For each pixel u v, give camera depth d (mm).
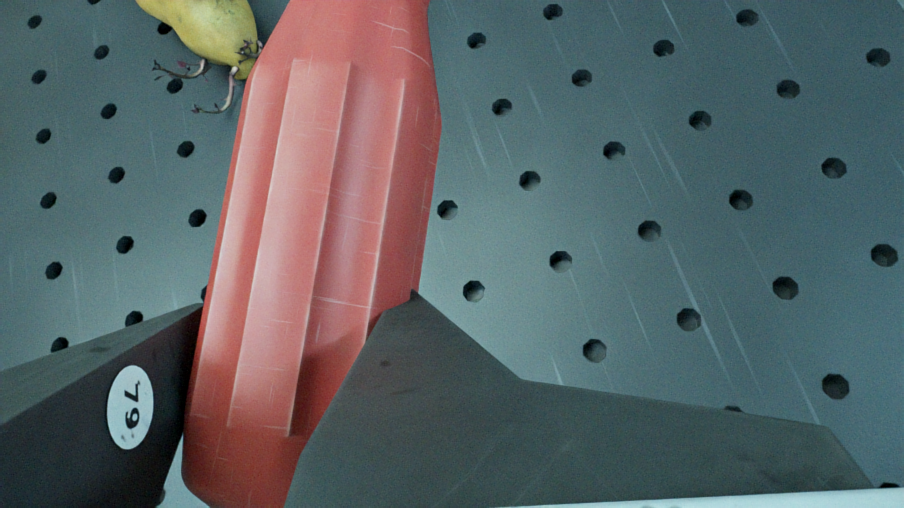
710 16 382
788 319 323
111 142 436
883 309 316
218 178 411
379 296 86
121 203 419
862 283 321
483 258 362
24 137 452
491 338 347
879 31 360
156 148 428
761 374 317
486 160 380
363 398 56
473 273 360
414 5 97
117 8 473
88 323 396
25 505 60
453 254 366
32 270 416
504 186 373
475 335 350
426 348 69
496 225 367
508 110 401
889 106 346
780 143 351
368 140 88
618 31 390
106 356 76
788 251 333
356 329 85
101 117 445
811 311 322
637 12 392
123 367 77
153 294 394
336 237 85
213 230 400
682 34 382
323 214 83
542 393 54
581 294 346
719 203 347
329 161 84
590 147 371
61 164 438
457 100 396
